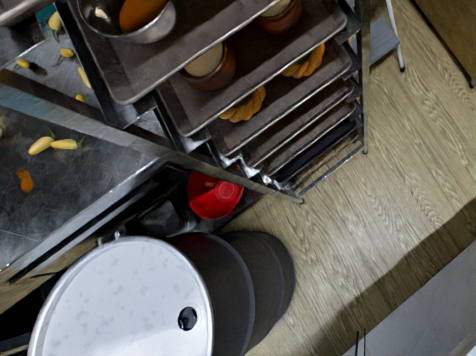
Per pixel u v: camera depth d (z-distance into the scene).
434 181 1.407
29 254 0.531
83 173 0.548
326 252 1.348
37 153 0.557
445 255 1.340
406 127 1.461
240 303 0.763
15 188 0.544
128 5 0.366
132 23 0.361
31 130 0.566
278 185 0.988
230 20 0.381
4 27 0.237
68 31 0.359
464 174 1.412
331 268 1.334
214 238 0.861
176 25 0.371
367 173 1.418
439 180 1.407
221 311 0.666
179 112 0.487
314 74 0.645
